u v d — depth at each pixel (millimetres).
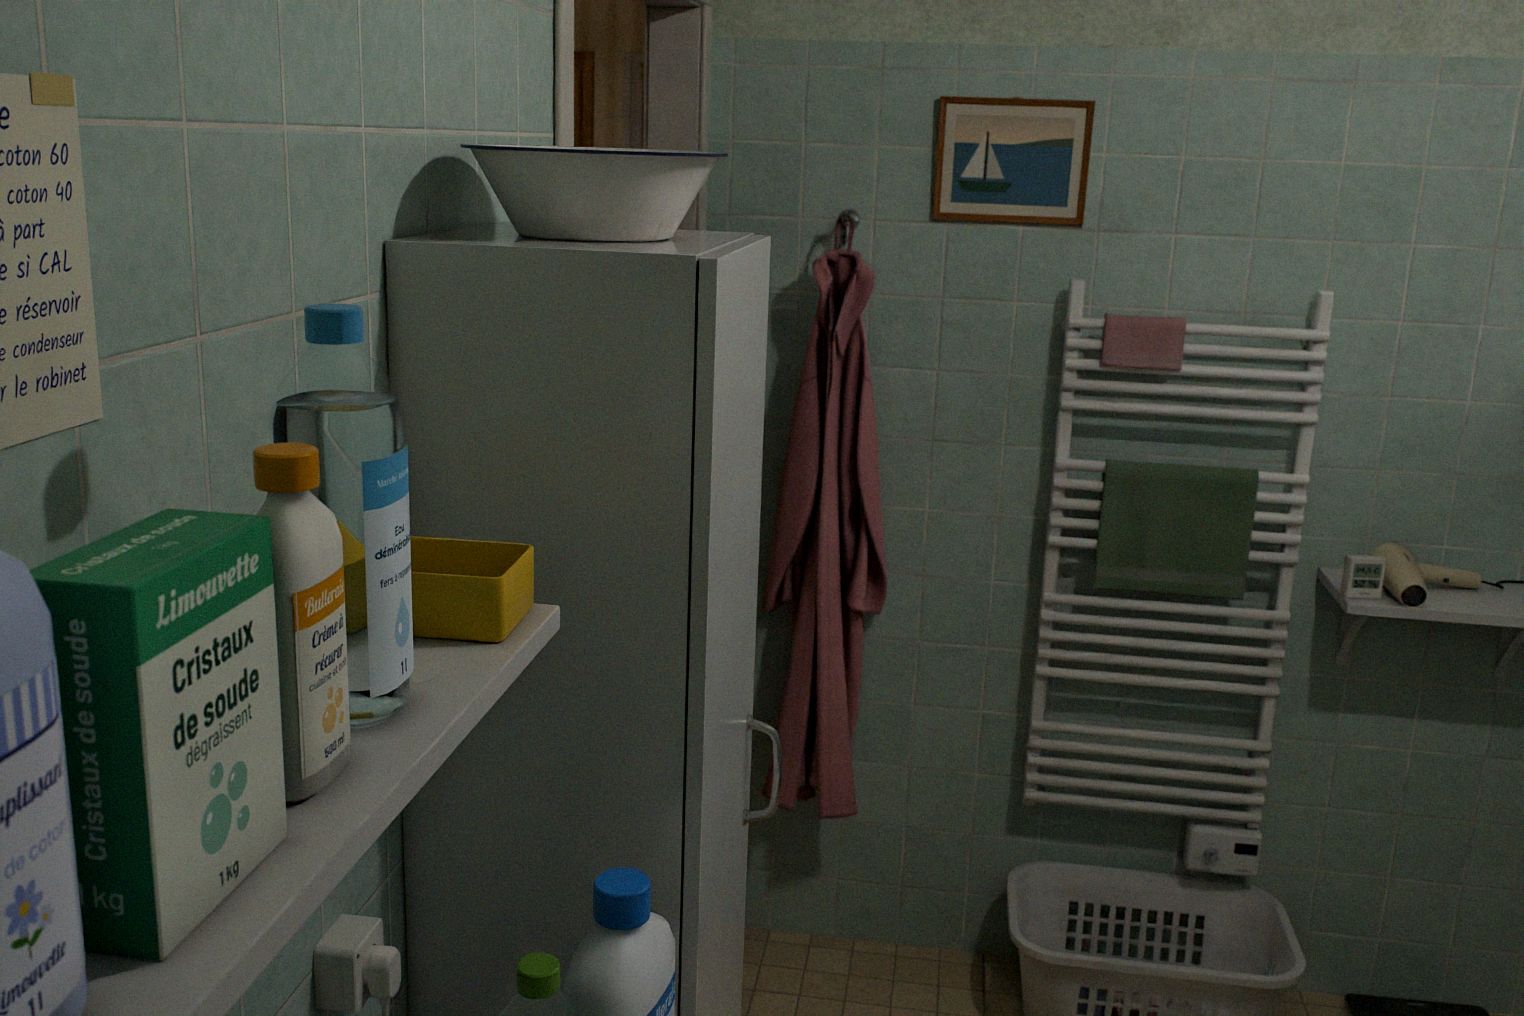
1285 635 2873
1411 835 3034
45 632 585
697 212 2833
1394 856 3051
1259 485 2899
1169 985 2776
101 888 675
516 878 1480
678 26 2742
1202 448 2899
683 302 1301
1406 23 2652
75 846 671
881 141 2845
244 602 734
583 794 1444
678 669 1393
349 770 890
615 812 1443
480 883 1489
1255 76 2709
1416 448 2833
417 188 1405
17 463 835
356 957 1292
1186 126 2750
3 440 818
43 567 656
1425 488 2850
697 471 1341
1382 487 2863
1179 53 2719
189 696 687
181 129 981
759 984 3112
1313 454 2867
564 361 1333
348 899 1365
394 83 1332
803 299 2949
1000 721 3113
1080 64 2752
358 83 1255
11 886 569
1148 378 2880
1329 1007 3104
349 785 869
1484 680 2927
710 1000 1586
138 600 637
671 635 1385
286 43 1120
